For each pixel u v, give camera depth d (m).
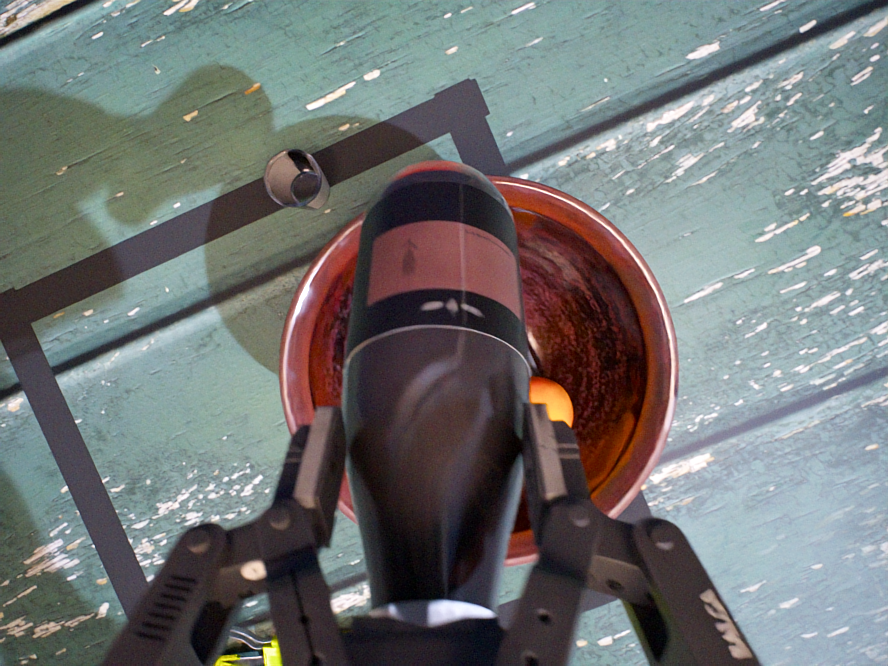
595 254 0.388
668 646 0.123
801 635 0.537
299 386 0.391
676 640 0.119
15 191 0.558
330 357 0.423
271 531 0.139
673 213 0.522
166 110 0.544
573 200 0.365
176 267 0.552
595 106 0.521
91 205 0.554
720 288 0.523
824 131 0.511
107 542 0.572
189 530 0.140
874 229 0.513
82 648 0.580
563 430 0.170
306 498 0.149
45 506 0.574
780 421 0.527
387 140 0.534
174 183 0.548
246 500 0.561
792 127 0.512
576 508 0.140
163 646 0.118
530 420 0.168
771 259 0.519
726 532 0.535
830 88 0.508
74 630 0.579
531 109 0.525
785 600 0.536
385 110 0.532
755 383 0.526
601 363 0.431
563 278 0.431
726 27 0.511
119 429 0.565
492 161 0.529
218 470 0.561
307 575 0.124
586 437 0.429
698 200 0.520
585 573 0.127
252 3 0.534
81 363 0.563
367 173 0.537
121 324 0.559
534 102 0.524
